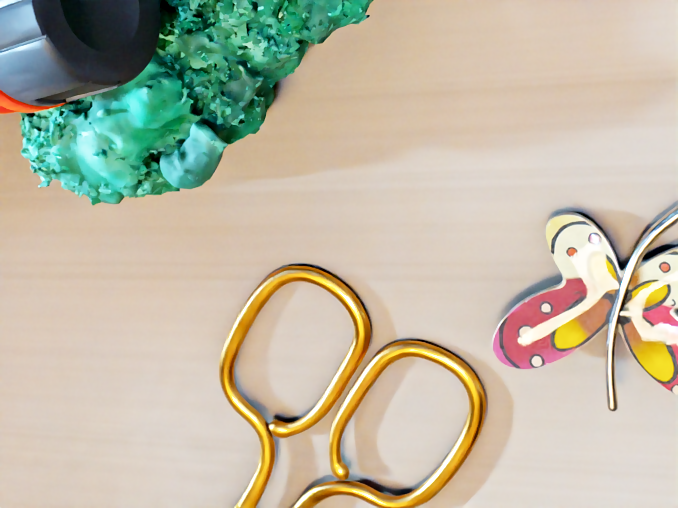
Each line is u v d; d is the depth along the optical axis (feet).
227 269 1.000
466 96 0.879
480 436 0.969
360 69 0.901
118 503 1.128
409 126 0.902
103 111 0.839
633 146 0.849
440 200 0.913
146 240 1.018
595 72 0.841
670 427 0.910
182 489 1.095
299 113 0.930
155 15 0.793
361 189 0.933
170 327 1.040
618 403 0.918
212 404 1.051
